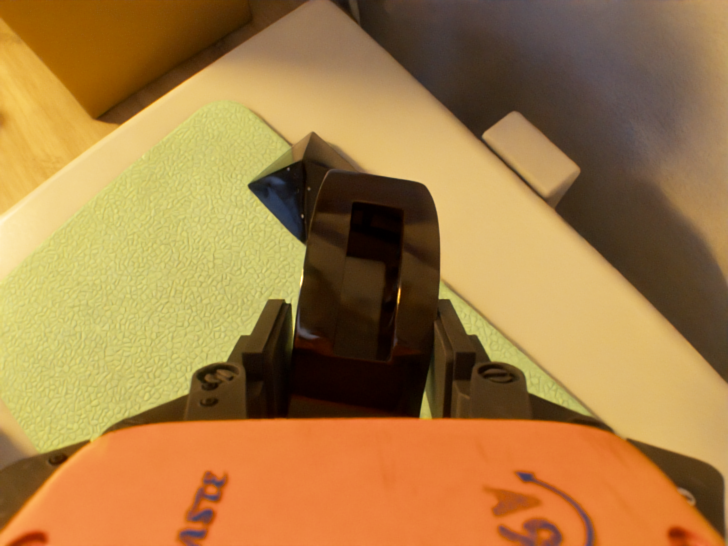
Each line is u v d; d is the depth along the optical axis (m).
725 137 0.258
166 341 0.251
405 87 0.294
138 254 0.265
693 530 0.060
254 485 0.067
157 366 0.247
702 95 0.254
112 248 0.267
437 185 0.275
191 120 0.289
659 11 0.243
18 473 0.091
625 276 0.419
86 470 0.071
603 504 0.064
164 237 0.268
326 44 0.306
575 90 0.330
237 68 0.303
